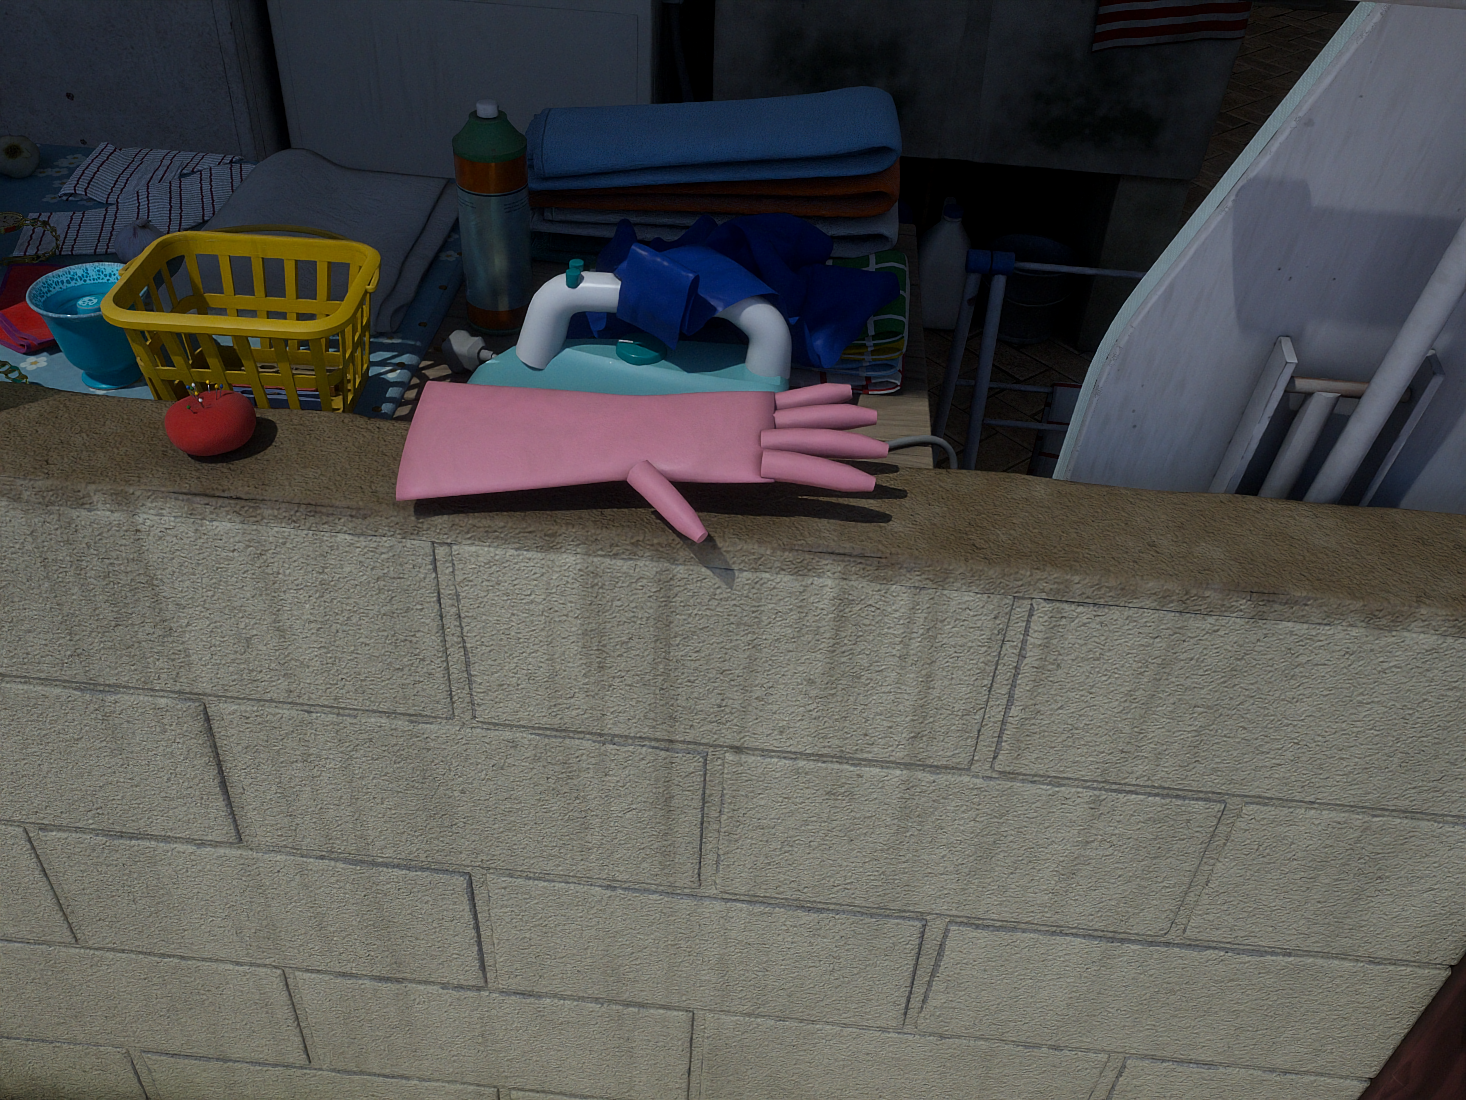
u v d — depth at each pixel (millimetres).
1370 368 906
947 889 1071
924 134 2634
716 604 891
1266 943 1083
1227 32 2449
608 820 1052
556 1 2574
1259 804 977
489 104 1107
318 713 999
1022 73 2539
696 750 992
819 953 1144
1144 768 960
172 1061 1364
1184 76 2518
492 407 885
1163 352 912
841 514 889
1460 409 926
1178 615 864
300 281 1227
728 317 1005
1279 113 787
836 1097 1302
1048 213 3348
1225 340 899
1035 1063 1231
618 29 2598
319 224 1329
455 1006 1248
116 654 973
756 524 876
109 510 885
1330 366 908
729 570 872
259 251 1061
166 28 2545
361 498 873
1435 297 798
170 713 1010
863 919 1107
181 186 1407
